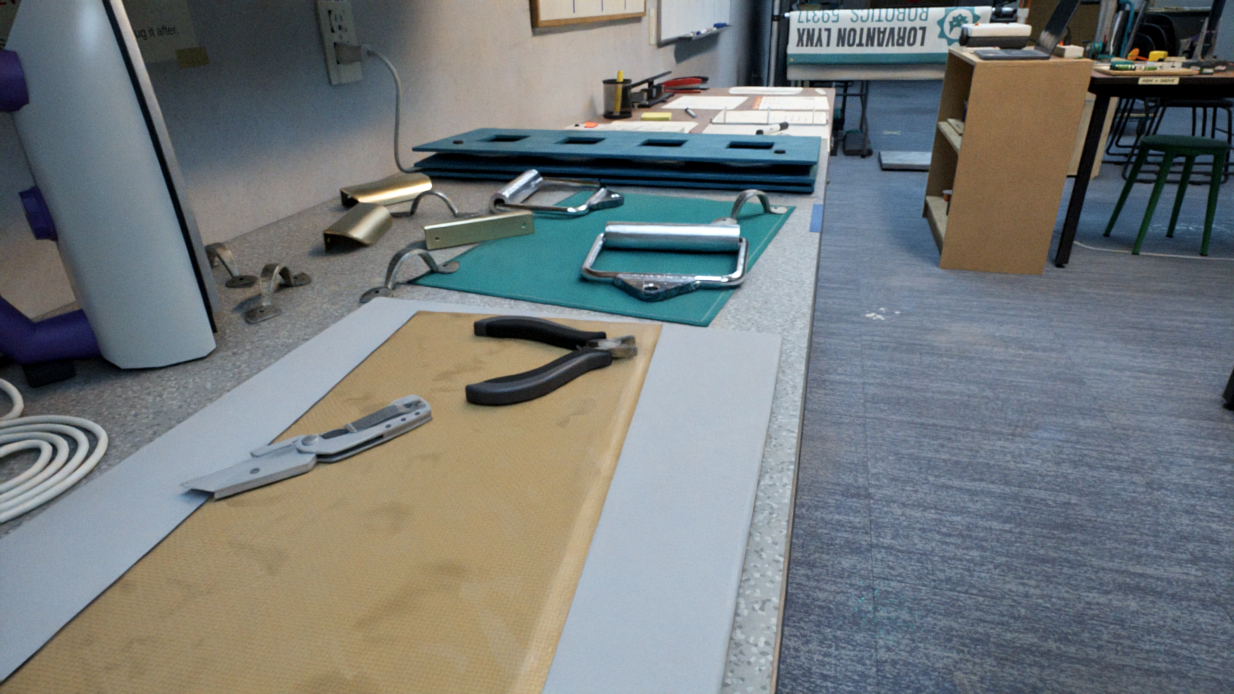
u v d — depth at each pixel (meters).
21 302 0.613
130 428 0.448
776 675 0.273
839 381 2.117
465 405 0.435
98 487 0.373
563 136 1.148
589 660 0.267
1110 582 1.374
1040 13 7.394
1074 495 1.613
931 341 2.343
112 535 0.338
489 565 0.311
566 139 1.135
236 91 0.811
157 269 0.501
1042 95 2.605
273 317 0.605
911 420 1.914
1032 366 2.169
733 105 2.154
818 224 0.806
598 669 0.263
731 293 0.622
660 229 0.716
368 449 0.396
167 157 0.490
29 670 0.268
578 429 0.408
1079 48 2.595
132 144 0.480
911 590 1.369
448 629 0.280
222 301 0.641
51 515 0.353
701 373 0.468
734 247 0.706
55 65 0.456
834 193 4.123
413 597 0.296
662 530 0.331
